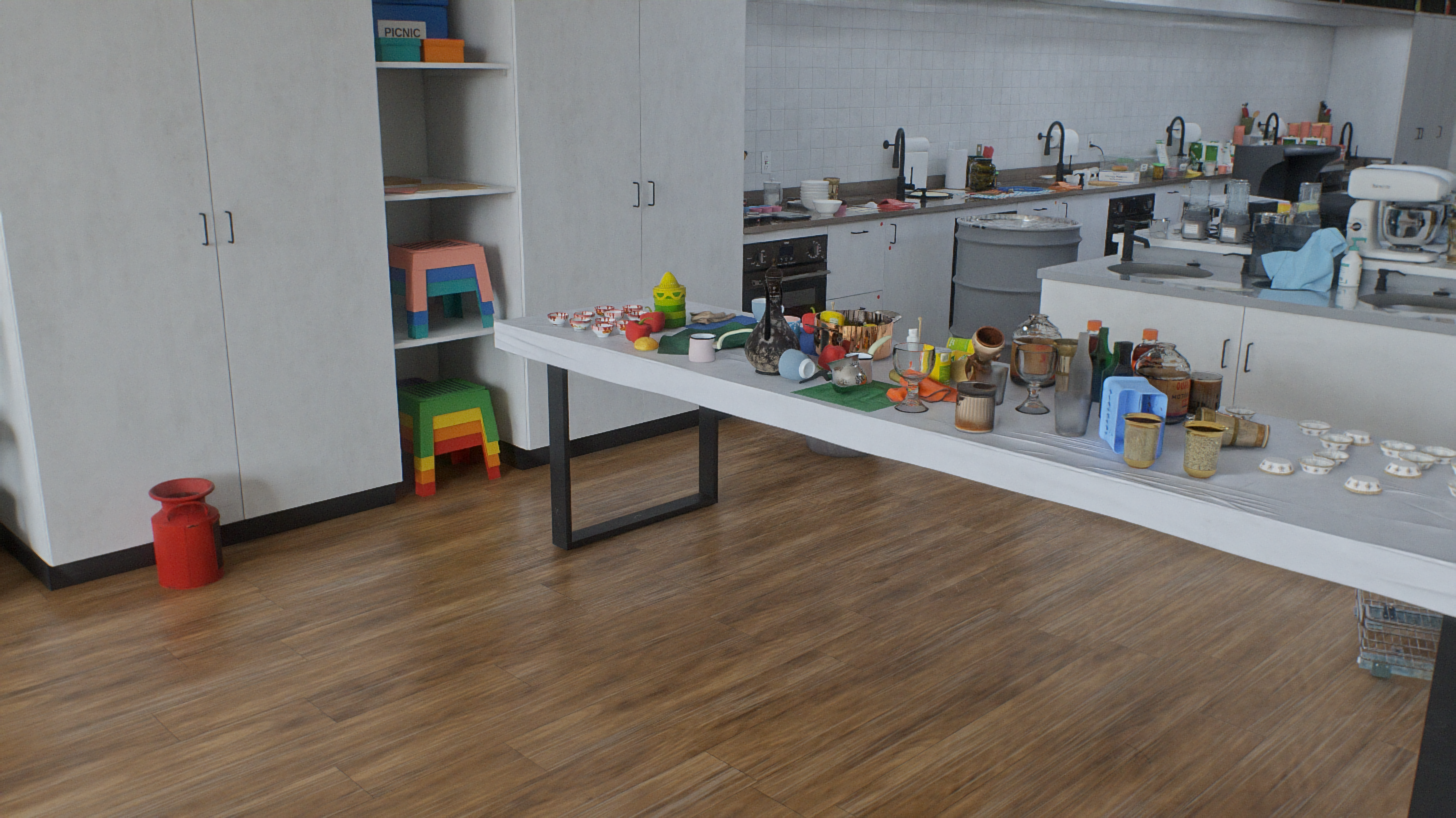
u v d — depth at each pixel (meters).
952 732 3.098
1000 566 4.145
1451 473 2.696
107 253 3.754
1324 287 4.399
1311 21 10.564
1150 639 3.617
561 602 3.839
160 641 3.557
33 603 3.803
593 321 4.264
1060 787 2.862
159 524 3.862
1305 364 4.151
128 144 3.734
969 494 4.853
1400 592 2.256
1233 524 2.462
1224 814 2.763
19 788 2.827
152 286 3.865
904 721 3.149
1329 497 2.536
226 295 4.034
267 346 4.166
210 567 3.945
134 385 3.887
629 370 3.760
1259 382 4.274
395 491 4.838
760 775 2.902
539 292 4.908
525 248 4.820
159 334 3.909
